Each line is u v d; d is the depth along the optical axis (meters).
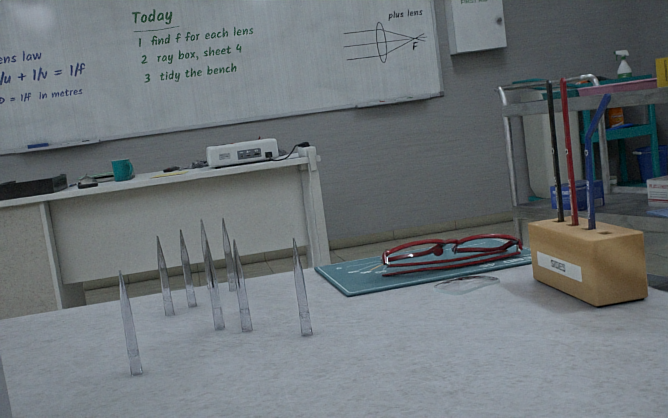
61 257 3.391
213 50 5.123
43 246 3.277
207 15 5.095
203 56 5.116
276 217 3.545
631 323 0.490
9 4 4.872
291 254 5.356
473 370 0.444
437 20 5.393
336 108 5.303
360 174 5.399
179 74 5.099
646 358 0.426
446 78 5.444
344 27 5.265
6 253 3.253
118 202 3.412
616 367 0.419
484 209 5.588
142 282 5.144
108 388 0.501
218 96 5.158
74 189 3.337
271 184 3.526
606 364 0.425
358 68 5.309
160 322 0.662
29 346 0.640
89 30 4.972
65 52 4.959
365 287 0.677
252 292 0.733
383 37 5.320
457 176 5.527
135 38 5.028
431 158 5.480
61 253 3.390
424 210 5.508
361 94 5.330
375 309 0.609
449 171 5.513
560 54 5.579
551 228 0.587
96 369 0.548
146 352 0.574
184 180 3.315
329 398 0.431
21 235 3.257
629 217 2.228
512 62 5.520
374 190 5.428
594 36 5.613
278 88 5.224
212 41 5.117
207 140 5.188
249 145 3.475
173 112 5.115
